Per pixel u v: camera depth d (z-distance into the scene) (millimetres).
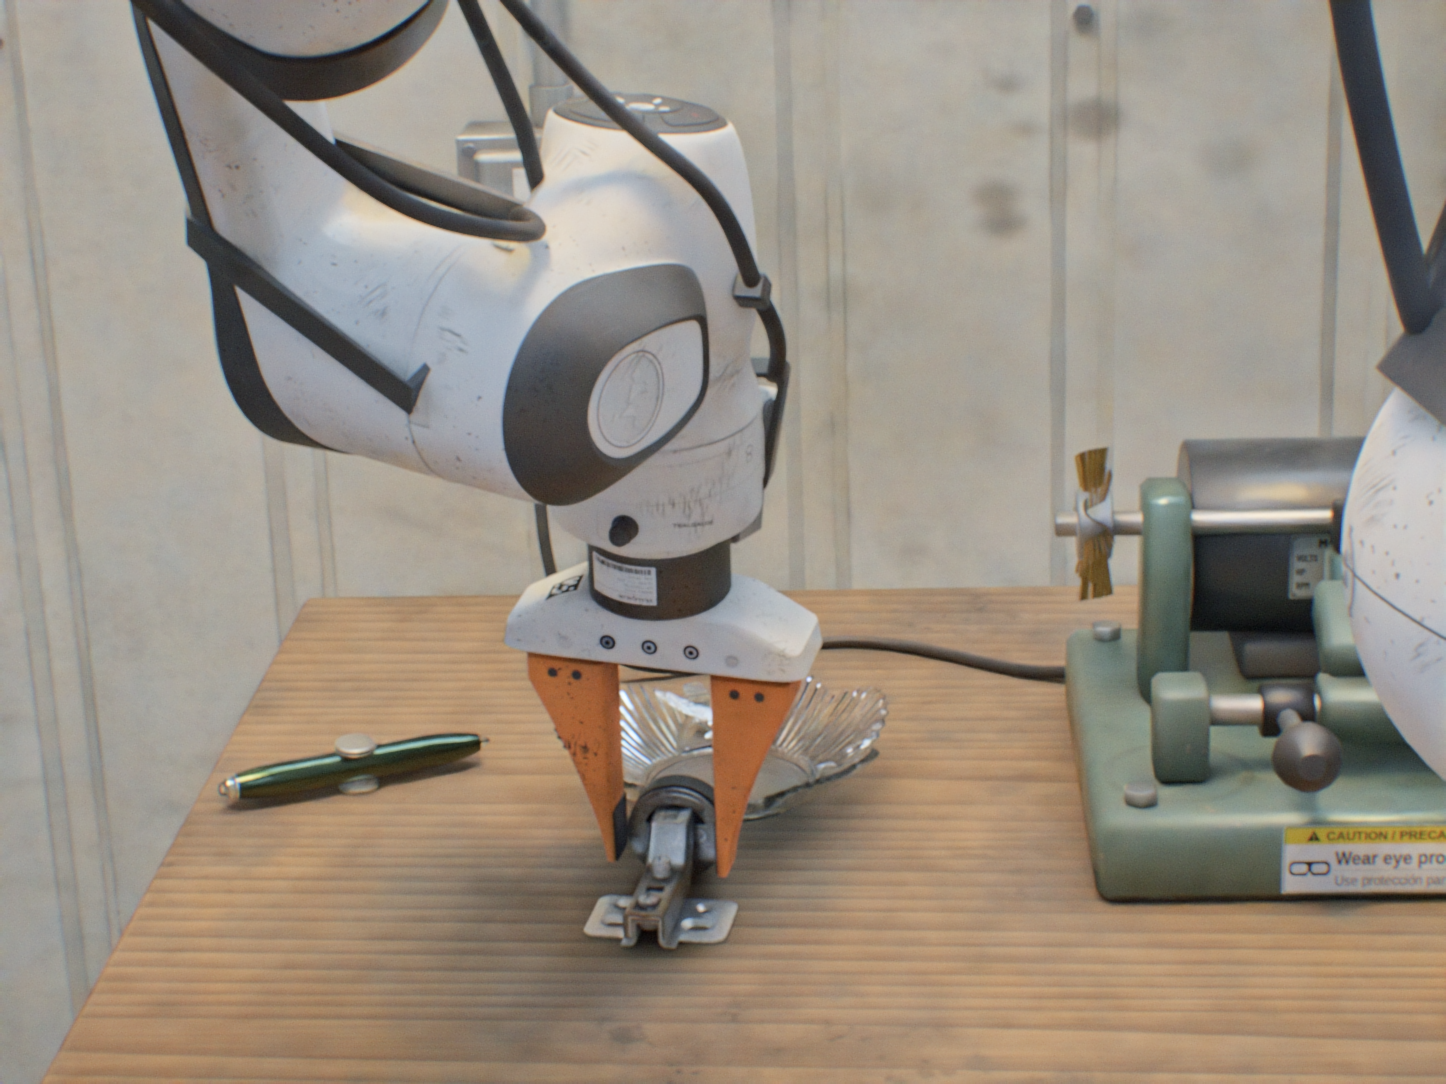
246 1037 1184
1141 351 1647
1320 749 1206
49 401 1697
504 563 1707
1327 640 1275
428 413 1070
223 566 1716
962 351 1652
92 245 1657
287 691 1549
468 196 1118
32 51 1622
